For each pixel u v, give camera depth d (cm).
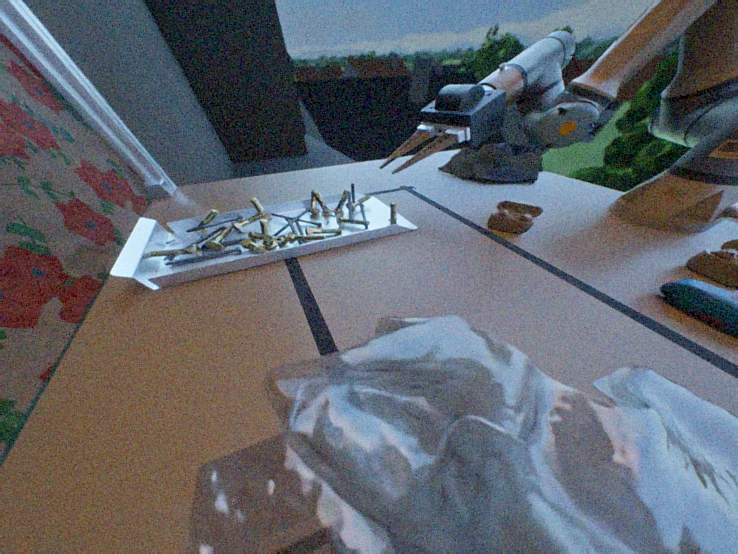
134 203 41.4
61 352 20.6
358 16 947.8
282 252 29.6
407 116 1182.9
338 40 1029.1
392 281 27.1
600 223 36.1
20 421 16.4
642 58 24.6
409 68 1035.9
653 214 33.6
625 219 36.5
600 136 807.7
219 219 38.3
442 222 37.7
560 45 31.5
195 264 30.5
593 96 27.5
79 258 26.3
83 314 23.9
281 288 26.7
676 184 31.5
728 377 17.7
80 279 25.3
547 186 48.4
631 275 26.8
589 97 27.6
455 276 27.5
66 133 33.0
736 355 19.1
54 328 20.9
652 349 19.7
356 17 951.9
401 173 57.4
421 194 46.8
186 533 12.3
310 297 25.4
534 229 35.3
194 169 117.9
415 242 33.3
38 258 22.2
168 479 14.0
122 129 41.0
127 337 22.0
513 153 1024.1
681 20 22.1
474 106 30.9
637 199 35.0
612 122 771.5
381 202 44.1
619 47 24.9
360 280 27.4
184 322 23.2
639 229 34.5
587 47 729.5
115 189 38.0
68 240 26.0
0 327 17.5
